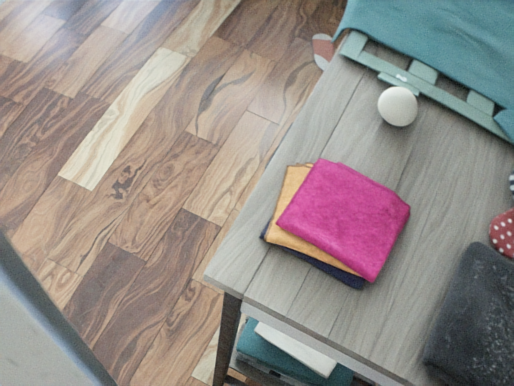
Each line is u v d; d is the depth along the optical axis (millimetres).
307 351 1355
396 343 800
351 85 954
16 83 2075
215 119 1996
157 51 2112
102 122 1999
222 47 2117
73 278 1803
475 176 894
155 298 1779
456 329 758
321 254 821
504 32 997
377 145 911
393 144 912
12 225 1868
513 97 937
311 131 919
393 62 976
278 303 822
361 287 829
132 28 2160
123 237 1847
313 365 1341
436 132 922
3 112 2028
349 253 816
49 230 1859
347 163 898
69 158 1950
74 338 342
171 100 2027
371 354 796
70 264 1819
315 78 2064
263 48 2115
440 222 864
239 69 2077
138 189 1904
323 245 817
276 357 1370
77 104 2029
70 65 2097
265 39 2133
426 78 949
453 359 743
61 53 2122
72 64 2099
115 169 1931
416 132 921
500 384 744
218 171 1924
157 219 1867
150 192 1900
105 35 2150
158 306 1770
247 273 837
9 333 219
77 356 420
